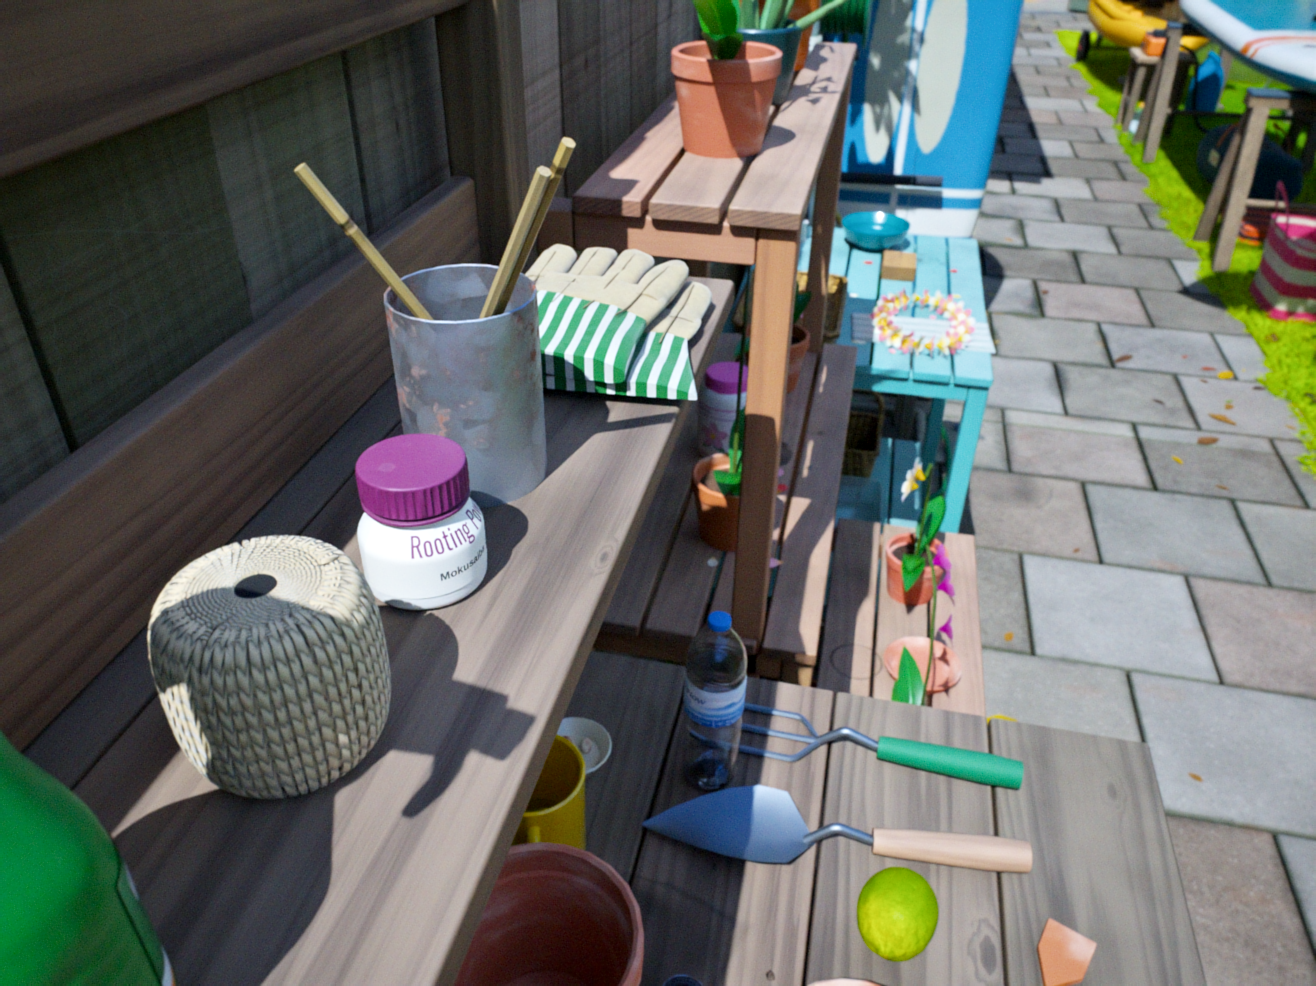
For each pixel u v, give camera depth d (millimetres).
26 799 221
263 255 541
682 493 1345
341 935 308
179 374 485
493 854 336
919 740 904
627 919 642
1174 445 3069
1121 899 771
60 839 225
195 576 340
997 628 2360
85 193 413
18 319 389
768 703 941
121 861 244
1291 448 3060
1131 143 5945
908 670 1377
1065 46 8620
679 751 891
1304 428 3162
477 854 333
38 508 360
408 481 407
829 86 1232
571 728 901
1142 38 6091
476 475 490
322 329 529
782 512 1311
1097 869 793
